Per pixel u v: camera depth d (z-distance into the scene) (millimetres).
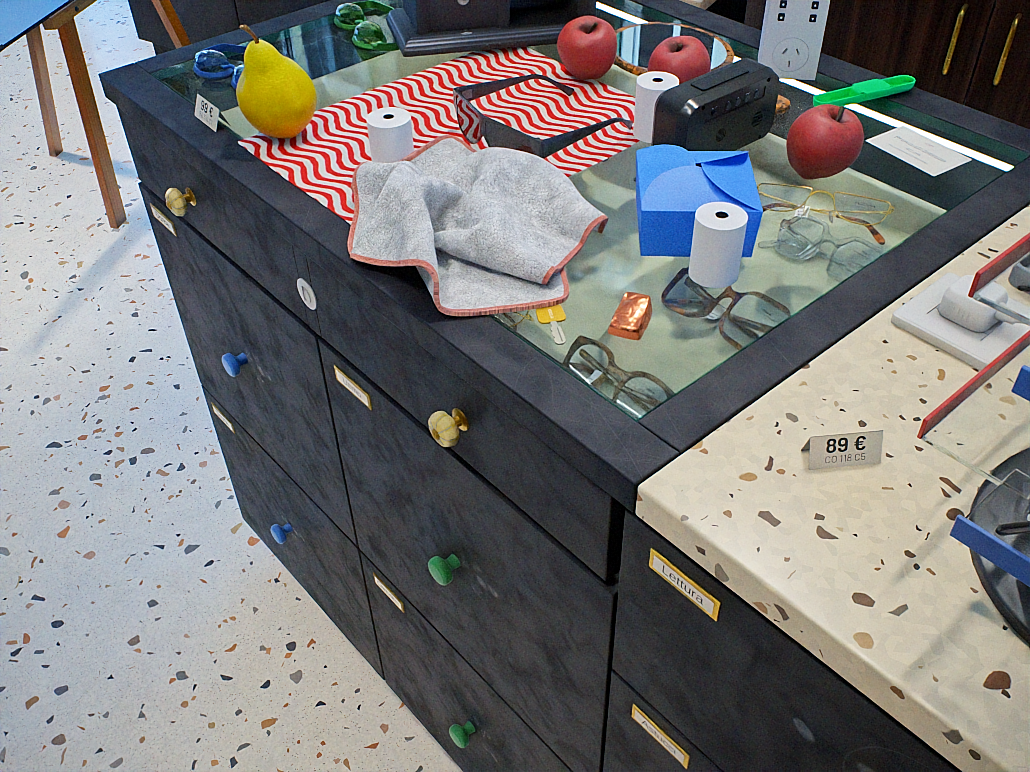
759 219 823
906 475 662
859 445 665
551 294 811
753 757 713
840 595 592
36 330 2214
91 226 2526
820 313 793
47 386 2073
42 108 2692
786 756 678
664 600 708
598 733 914
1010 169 986
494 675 1060
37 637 1616
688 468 671
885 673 553
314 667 1565
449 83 1112
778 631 617
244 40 1212
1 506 1828
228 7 2889
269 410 1254
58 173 2728
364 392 968
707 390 728
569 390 731
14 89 3123
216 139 1027
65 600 1669
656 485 660
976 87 1926
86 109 2374
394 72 1379
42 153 2814
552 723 993
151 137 1116
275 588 1679
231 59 1210
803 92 1151
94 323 2229
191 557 1732
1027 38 1829
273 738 1477
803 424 700
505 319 986
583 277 1036
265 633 1613
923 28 1913
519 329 974
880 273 831
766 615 613
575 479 727
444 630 1120
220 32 2969
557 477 747
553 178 874
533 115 1051
